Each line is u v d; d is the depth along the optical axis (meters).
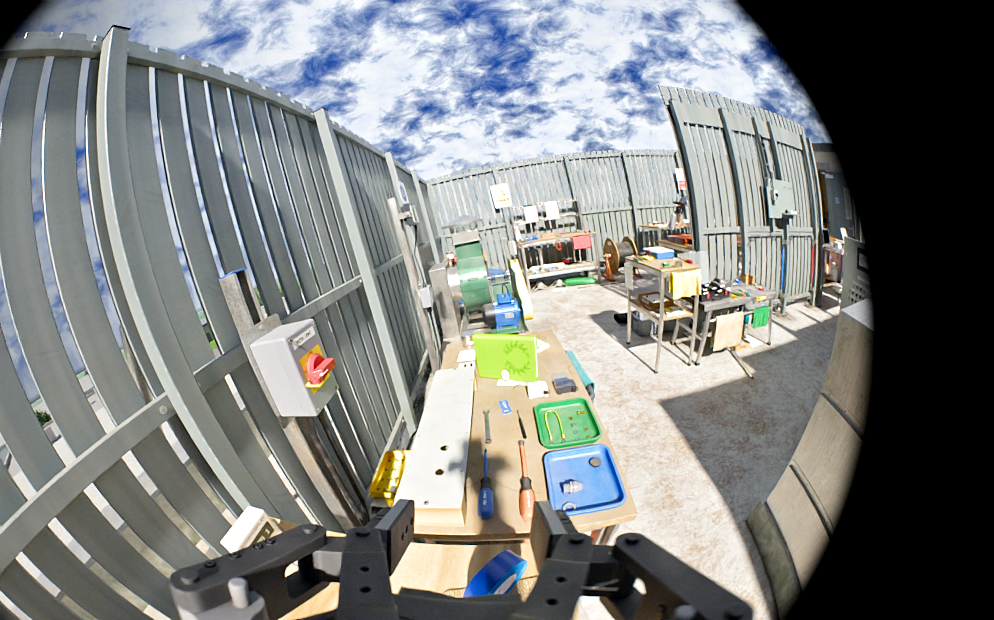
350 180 1.690
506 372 0.914
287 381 0.471
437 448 0.633
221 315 0.729
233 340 0.761
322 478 0.603
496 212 4.540
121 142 0.345
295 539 0.079
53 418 0.273
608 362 1.983
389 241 2.229
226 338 0.737
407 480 0.564
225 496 0.622
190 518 0.505
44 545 0.162
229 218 0.775
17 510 0.139
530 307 2.029
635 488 0.960
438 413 0.760
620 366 1.871
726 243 1.347
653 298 1.741
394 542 0.094
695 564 0.455
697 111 0.970
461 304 3.423
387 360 1.727
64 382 0.309
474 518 0.496
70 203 0.310
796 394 0.550
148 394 0.625
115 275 0.436
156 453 0.478
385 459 1.108
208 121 0.660
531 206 4.142
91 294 0.381
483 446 0.686
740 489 0.543
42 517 0.177
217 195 0.726
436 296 2.563
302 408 0.486
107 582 0.651
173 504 0.478
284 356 0.451
